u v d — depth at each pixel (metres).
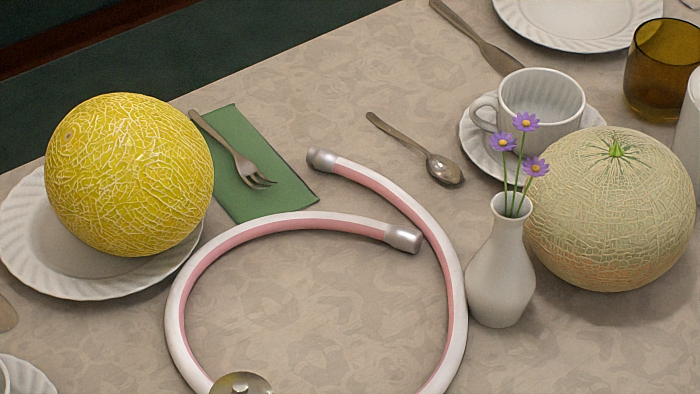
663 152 1.106
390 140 1.293
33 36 1.785
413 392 1.079
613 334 1.126
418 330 1.125
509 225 1.047
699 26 1.430
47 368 1.089
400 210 1.218
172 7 1.969
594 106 1.334
